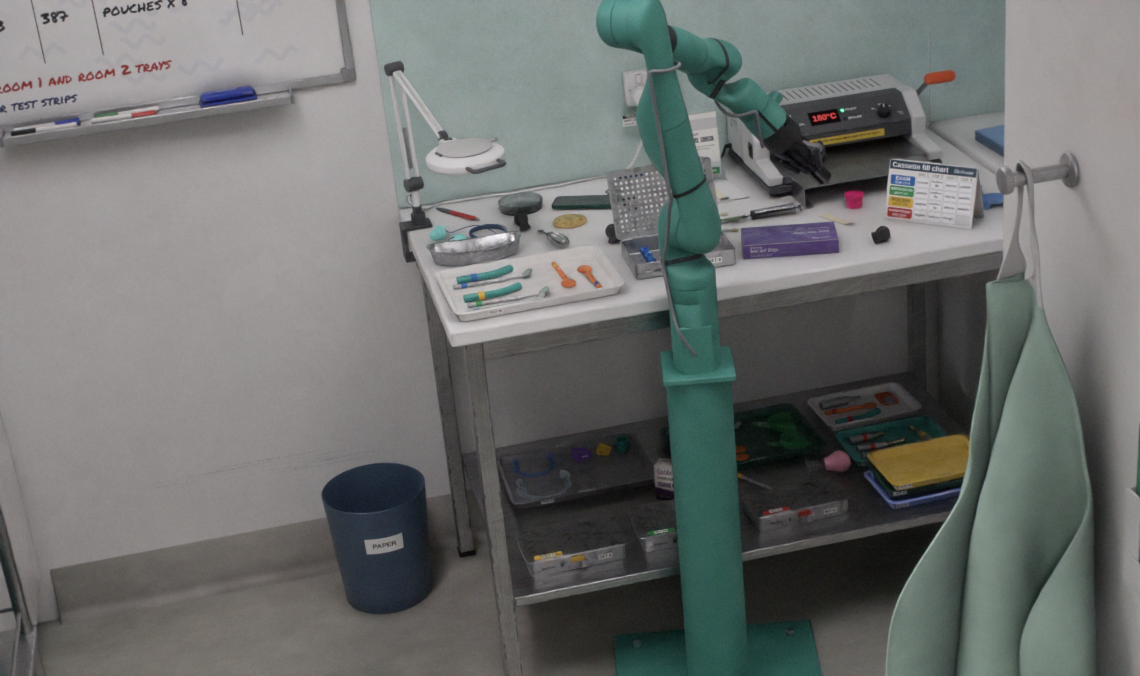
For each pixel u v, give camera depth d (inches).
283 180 154.92
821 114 154.36
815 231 140.49
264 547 168.43
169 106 149.65
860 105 155.13
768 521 149.03
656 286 136.36
